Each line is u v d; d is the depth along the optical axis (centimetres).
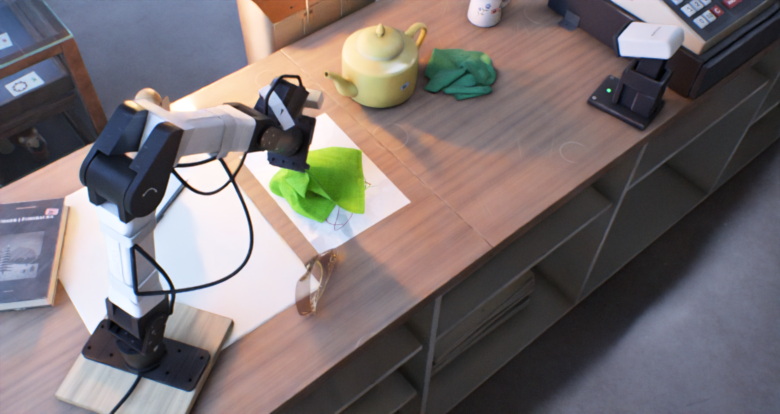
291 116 121.6
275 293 130.9
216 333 124.0
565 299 222.5
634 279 241.2
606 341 227.4
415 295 131.1
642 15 161.5
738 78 207.3
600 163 150.7
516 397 215.9
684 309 234.7
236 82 163.7
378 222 140.8
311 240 137.9
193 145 102.1
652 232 238.2
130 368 118.1
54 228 135.0
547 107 160.3
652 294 237.9
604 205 181.8
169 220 140.3
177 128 94.5
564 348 225.7
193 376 118.3
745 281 241.4
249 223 109.6
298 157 130.8
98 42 308.0
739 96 203.0
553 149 152.9
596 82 165.3
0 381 120.3
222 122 106.1
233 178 109.7
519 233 142.2
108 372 119.6
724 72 162.8
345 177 145.4
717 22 156.3
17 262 130.6
